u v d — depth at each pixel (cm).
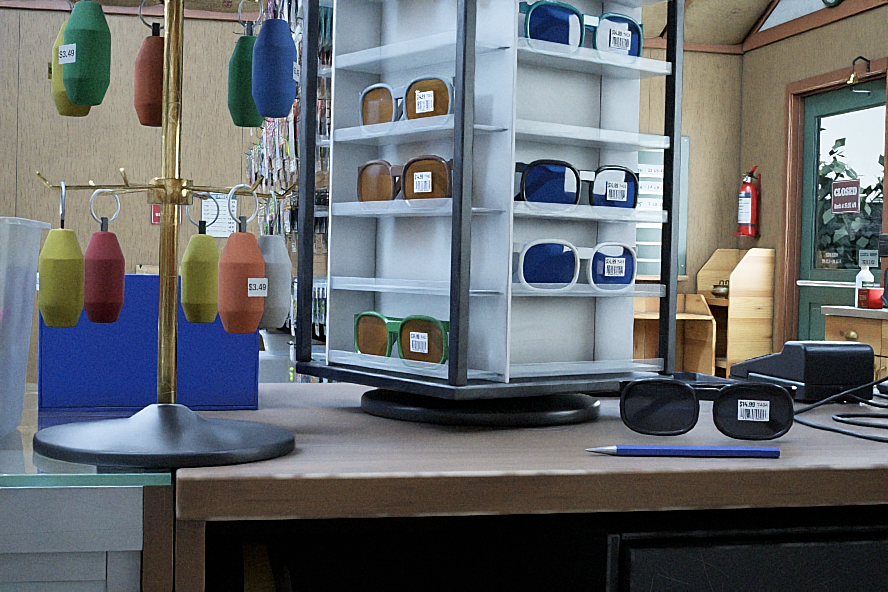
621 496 84.2
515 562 109.7
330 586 113.3
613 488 84.0
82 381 107.3
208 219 698.7
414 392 102.1
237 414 108.4
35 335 680.7
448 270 107.0
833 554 89.8
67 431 86.2
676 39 111.1
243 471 79.6
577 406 108.4
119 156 687.5
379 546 129.8
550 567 100.1
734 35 753.1
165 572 78.8
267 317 90.2
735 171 769.5
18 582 79.2
